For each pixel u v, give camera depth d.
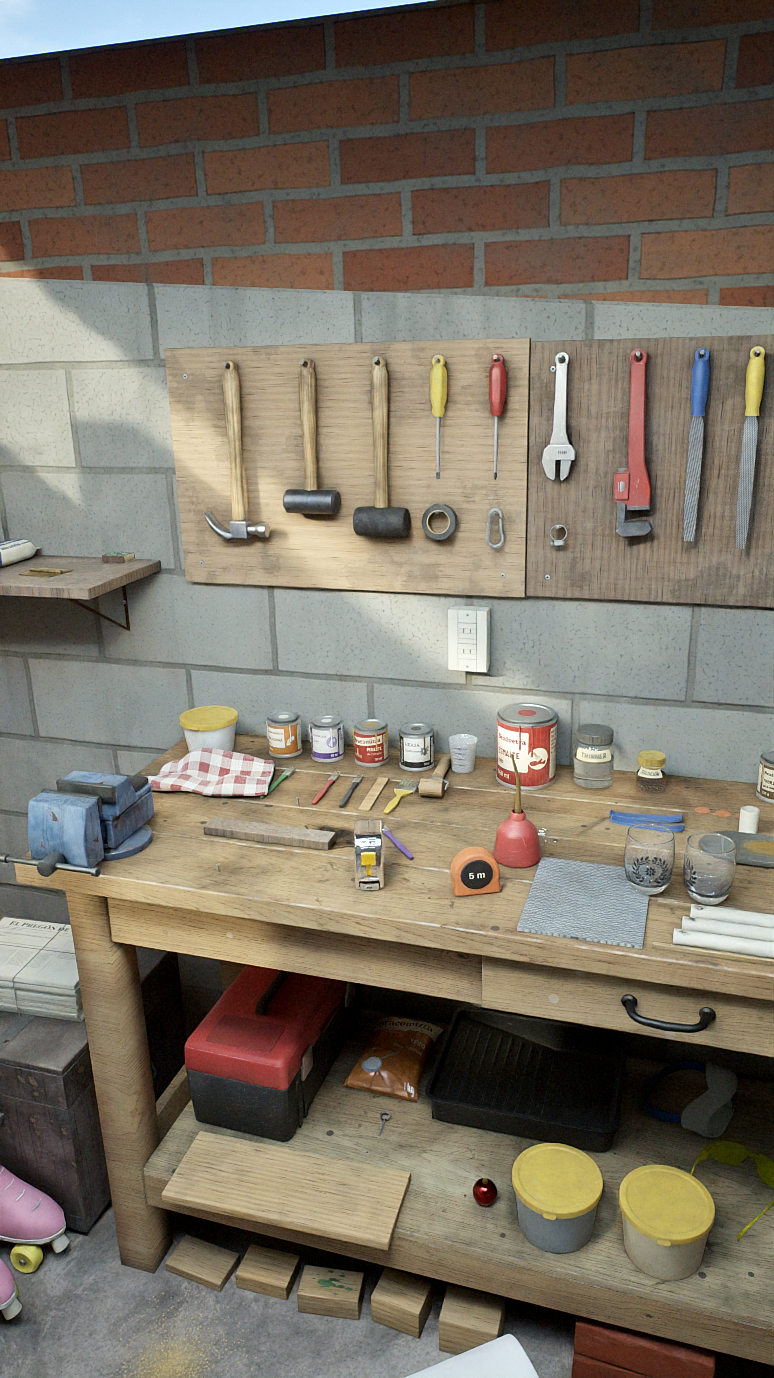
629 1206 1.543
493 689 1.877
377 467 1.754
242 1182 1.711
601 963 1.307
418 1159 1.770
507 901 1.419
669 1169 1.608
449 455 1.744
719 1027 1.310
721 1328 1.492
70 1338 1.729
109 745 2.195
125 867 1.543
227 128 1.709
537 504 1.724
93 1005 1.671
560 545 1.735
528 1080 1.935
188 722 1.933
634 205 1.558
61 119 1.792
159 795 1.792
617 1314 1.545
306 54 1.634
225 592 1.986
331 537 1.860
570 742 1.864
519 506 1.735
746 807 1.585
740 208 1.516
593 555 1.723
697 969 1.267
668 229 1.555
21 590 1.817
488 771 1.854
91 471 1.991
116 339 1.884
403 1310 1.703
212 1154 1.772
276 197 1.721
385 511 1.763
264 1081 1.773
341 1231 1.610
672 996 1.317
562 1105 1.882
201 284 1.810
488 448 1.719
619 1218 1.639
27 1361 1.691
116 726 2.173
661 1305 1.513
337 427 1.789
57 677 2.179
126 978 1.673
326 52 1.623
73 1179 1.875
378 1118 1.866
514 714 1.776
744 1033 1.302
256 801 1.758
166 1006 2.145
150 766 1.919
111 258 1.847
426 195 1.646
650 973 1.289
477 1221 1.641
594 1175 1.602
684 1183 1.583
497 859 1.523
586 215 1.583
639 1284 1.523
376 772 1.863
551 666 1.828
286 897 1.446
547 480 1.706
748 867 1.492
